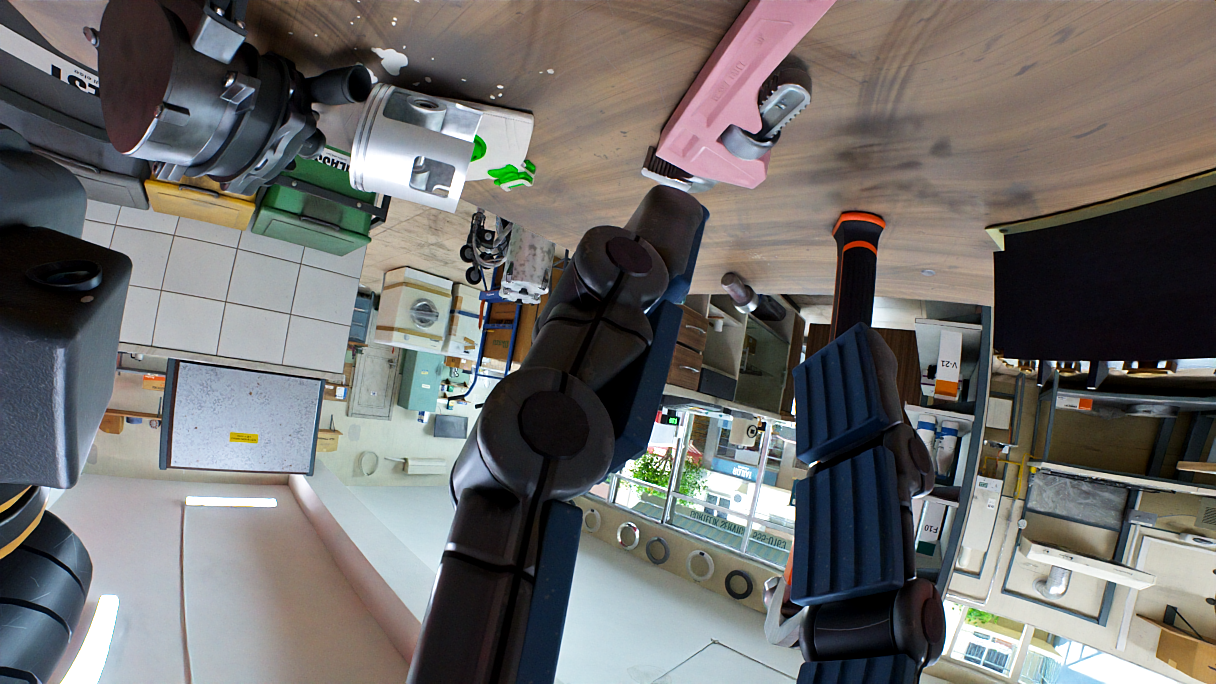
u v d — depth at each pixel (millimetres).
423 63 207
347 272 1685
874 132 181
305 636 3016
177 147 146
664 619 4494
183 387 1432
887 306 2669
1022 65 111
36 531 81
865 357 81
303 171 1180
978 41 107
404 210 2772
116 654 1917
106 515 3536
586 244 61
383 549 4019
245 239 1393
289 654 2741
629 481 6838
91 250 53
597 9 154
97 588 2404
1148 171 142
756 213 321
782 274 441
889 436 72
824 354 94
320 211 1240
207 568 3475
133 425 4759
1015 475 3064
